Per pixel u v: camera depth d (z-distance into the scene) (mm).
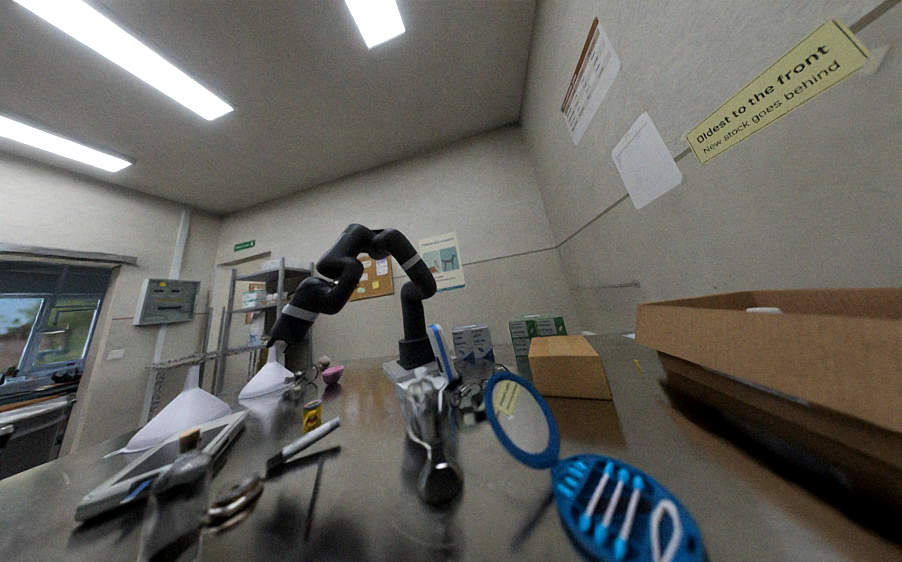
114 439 450
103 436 1769
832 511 146
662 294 744
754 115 424
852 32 306
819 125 350
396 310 1944
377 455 273
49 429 991
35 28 1045
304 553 170
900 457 164
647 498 168
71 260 1784
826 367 179
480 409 346
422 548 161
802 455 188
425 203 2126
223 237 2798
